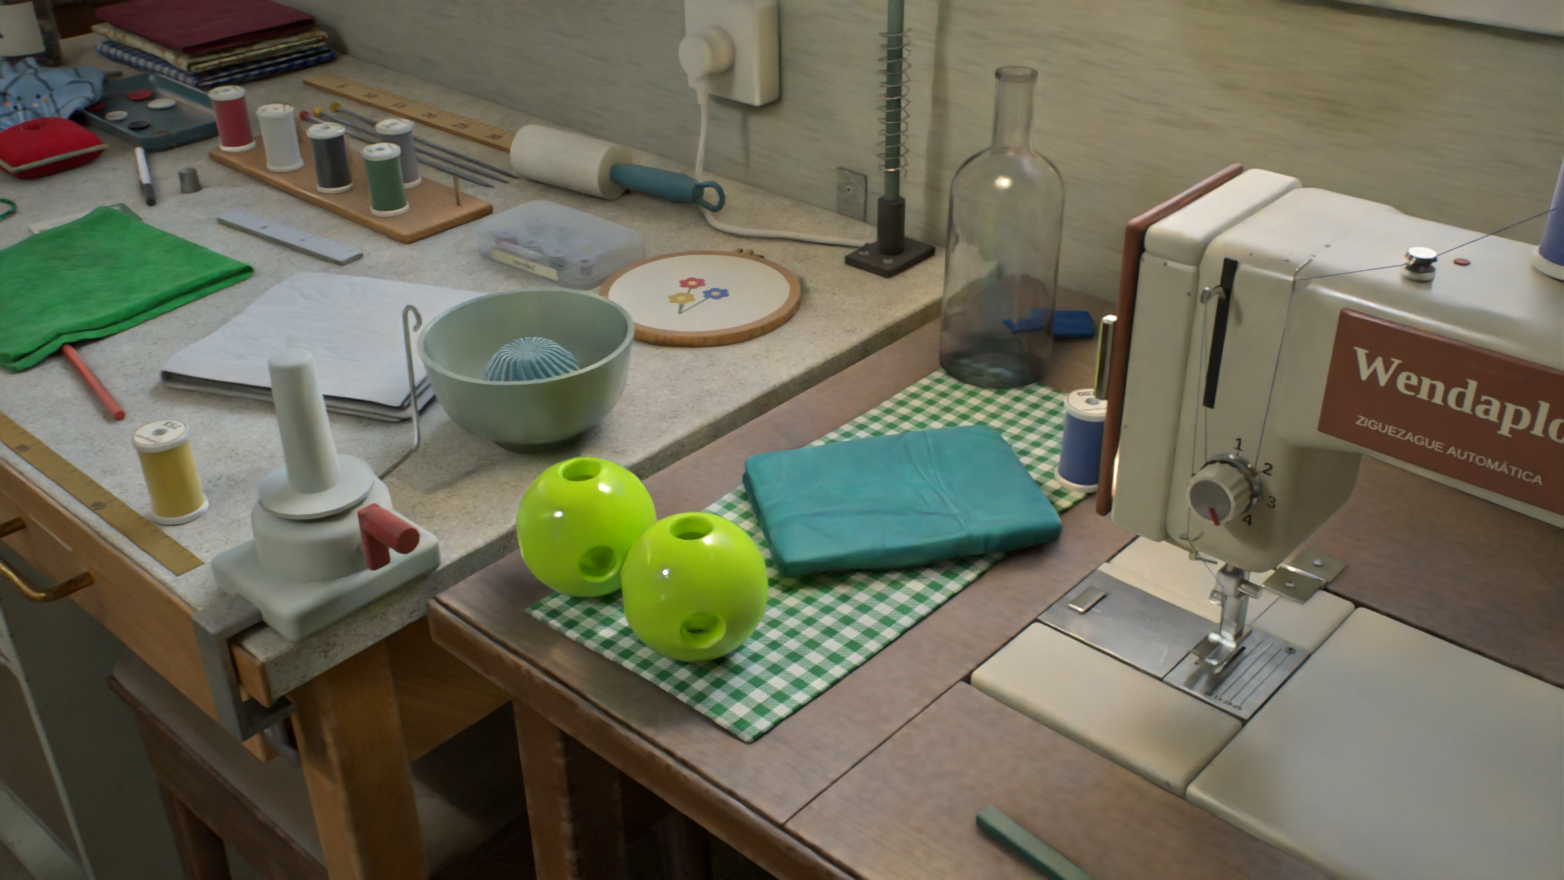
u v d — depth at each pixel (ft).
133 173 4.472
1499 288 1.823
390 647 2.779
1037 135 3.567
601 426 3.122
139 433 2.783
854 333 3.471
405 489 2.925
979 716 2.324
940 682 2.395
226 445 3.085
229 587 2.596
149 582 2.688
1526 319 1.752
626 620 2.538
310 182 4.291
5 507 3.347
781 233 3.933
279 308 3.511
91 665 4.271
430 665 2.871
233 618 2.514
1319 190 2.105
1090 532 2.752
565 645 2.496
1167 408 2.102
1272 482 2.038
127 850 4.579
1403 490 2.853
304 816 3.512
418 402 3.172
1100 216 3.535
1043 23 3.436
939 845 2.095
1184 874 2.042
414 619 2.701
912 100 3.786
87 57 5.527
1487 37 2.797
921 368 3.316
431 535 2.663
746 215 4.103
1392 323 1.819
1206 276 1.980
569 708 2.407
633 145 4.605
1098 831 2.112
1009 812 2.147
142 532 2.809
